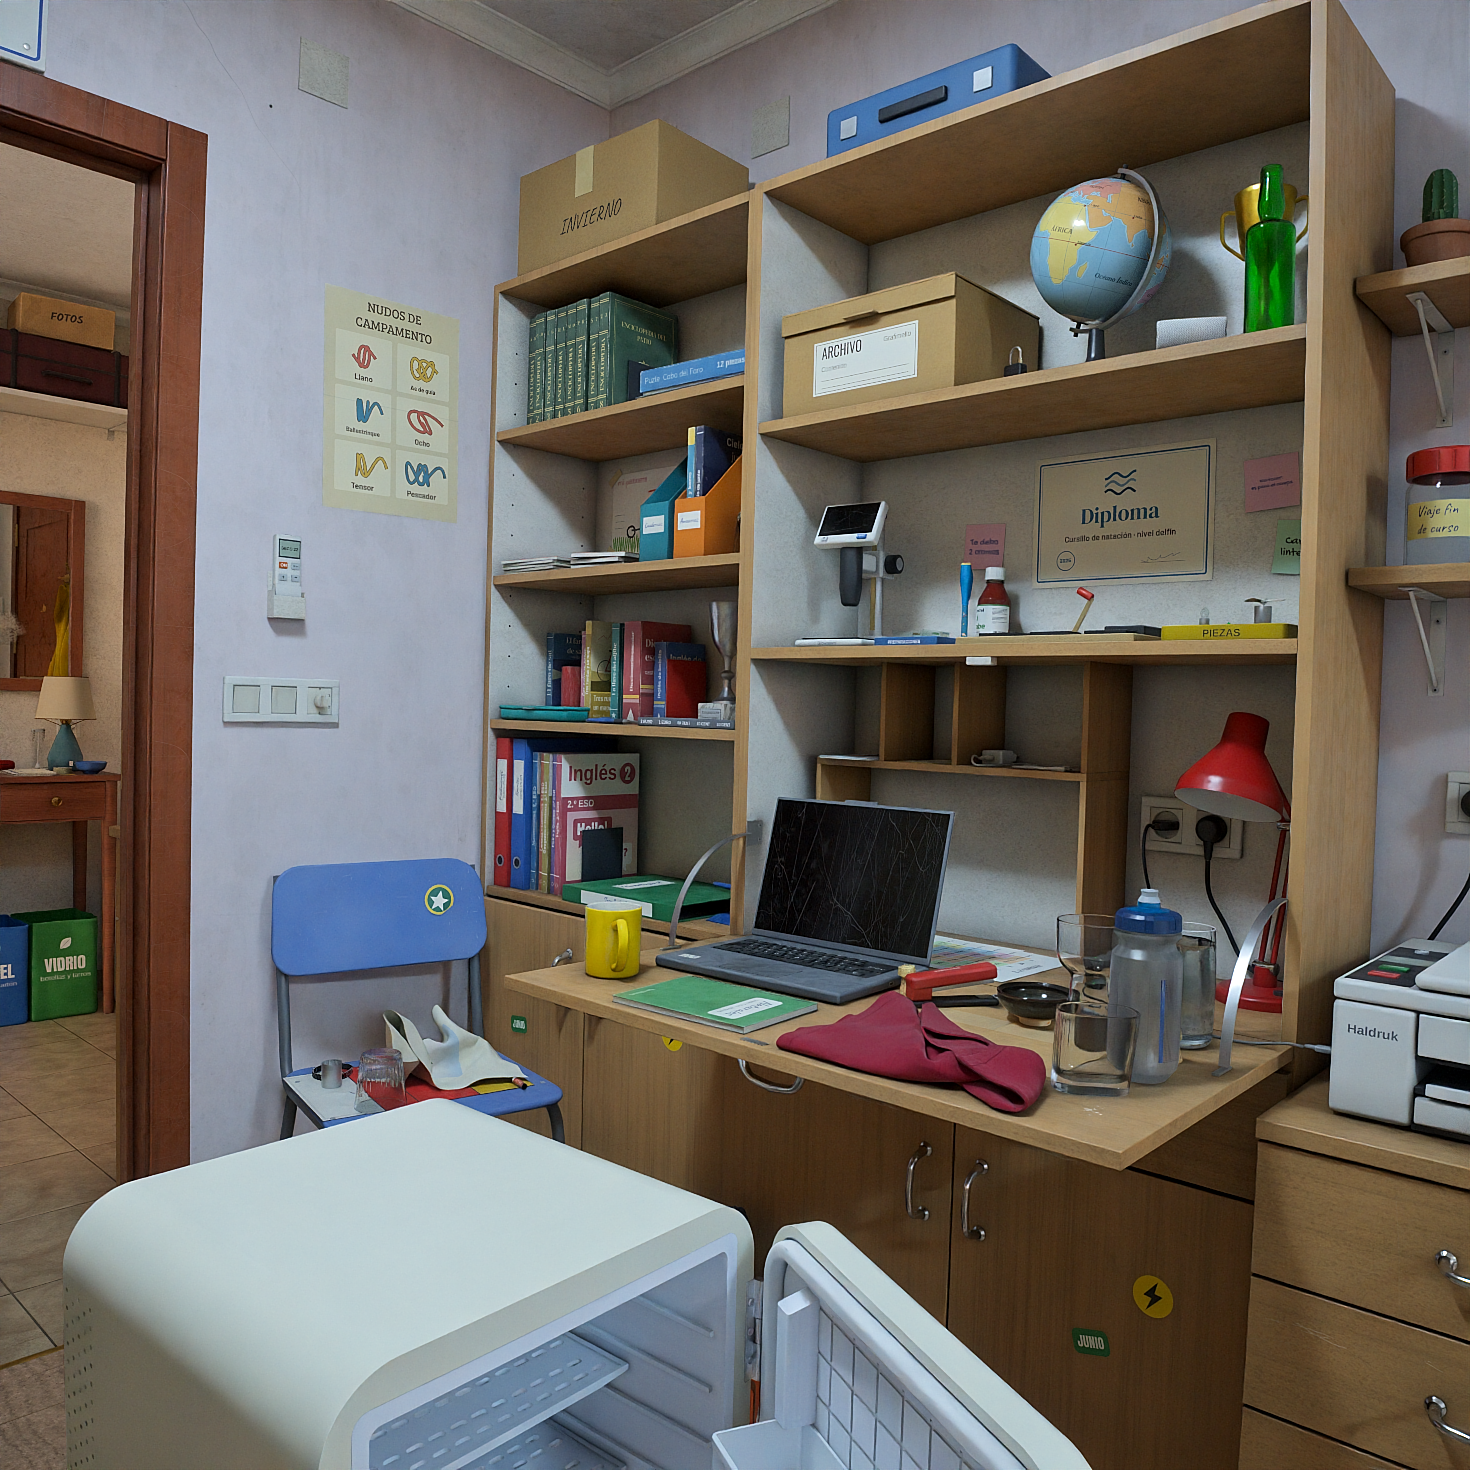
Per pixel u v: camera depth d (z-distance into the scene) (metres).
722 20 2.379
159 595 1.983
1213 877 1.724
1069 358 1.877
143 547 1.997
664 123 2.150
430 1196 1.088
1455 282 1.370
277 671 2.154
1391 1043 1.229
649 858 2.542
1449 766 1.543
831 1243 1.042
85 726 4.295
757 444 1.943
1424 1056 1.208
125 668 2.021
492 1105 1.956
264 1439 0.814
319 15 2.154
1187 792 1.574
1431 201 1.453
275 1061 2.177
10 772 3.866
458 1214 1.052
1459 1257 1.129
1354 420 1.450
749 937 1.857
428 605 2.385
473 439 2.448
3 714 4.091
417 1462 1.012
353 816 2.279
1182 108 1.610
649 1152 2.105
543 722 2.344
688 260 2.240
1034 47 1.951
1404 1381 1.161
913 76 2.116
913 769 1.906
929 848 1.722
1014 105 1.622
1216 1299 1.410
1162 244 1.620
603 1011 1.484
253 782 2.128
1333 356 1.379
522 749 2.428
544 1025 2.308
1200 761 1.517
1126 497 1.812
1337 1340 1.205
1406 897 1.578
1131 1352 1.483
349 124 2.210
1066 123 1.667
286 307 2.136
